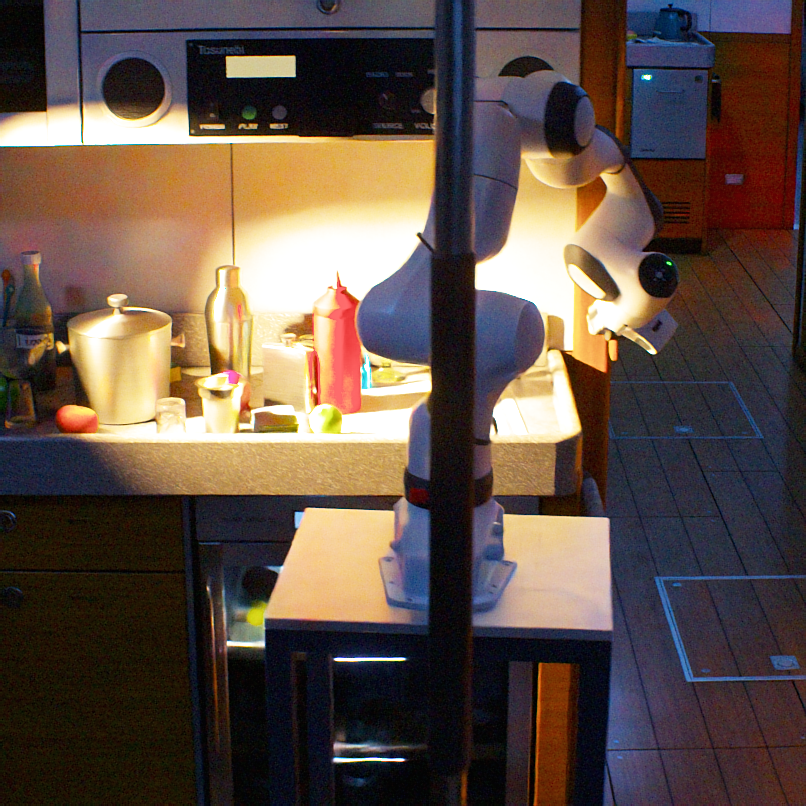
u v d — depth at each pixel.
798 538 4.960
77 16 2.822
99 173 3.221
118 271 3.276
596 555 2.522
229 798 3.072
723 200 8.639
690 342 6.802
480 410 2.372
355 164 3.218
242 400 2.995
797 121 8.510
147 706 3.017
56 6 2.815
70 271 3.276
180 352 3.307
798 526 5.044
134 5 2.815
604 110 3.181
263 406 3.097
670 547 4.906
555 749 3.044
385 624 2.315
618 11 3.109
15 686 3.007
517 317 2.310
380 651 2.329
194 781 3.062
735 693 4.079
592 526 2.624
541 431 2.975
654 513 5.145
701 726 3.931
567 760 3.051
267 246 3.263
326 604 2.366
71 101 2.862
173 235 3.256
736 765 3.762
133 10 2.818
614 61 3.156
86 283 3.283
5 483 2.874
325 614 2.336
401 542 2.400
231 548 2.929
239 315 3.129
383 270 3.277
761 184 8.614
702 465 5.522
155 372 2.999
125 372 2.968
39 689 3.008
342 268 3.276
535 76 2.559
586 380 3.333
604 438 3.370
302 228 3.253
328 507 2.908
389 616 2.331
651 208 2.812
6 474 2.870
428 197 3.237
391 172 3.223
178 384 3.215
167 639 2.979
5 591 2.951
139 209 3.241
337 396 3.038
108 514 2.911
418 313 2.349
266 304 3.296
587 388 3.338
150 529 2.919
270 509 2.909
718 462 5.547
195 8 2.818
